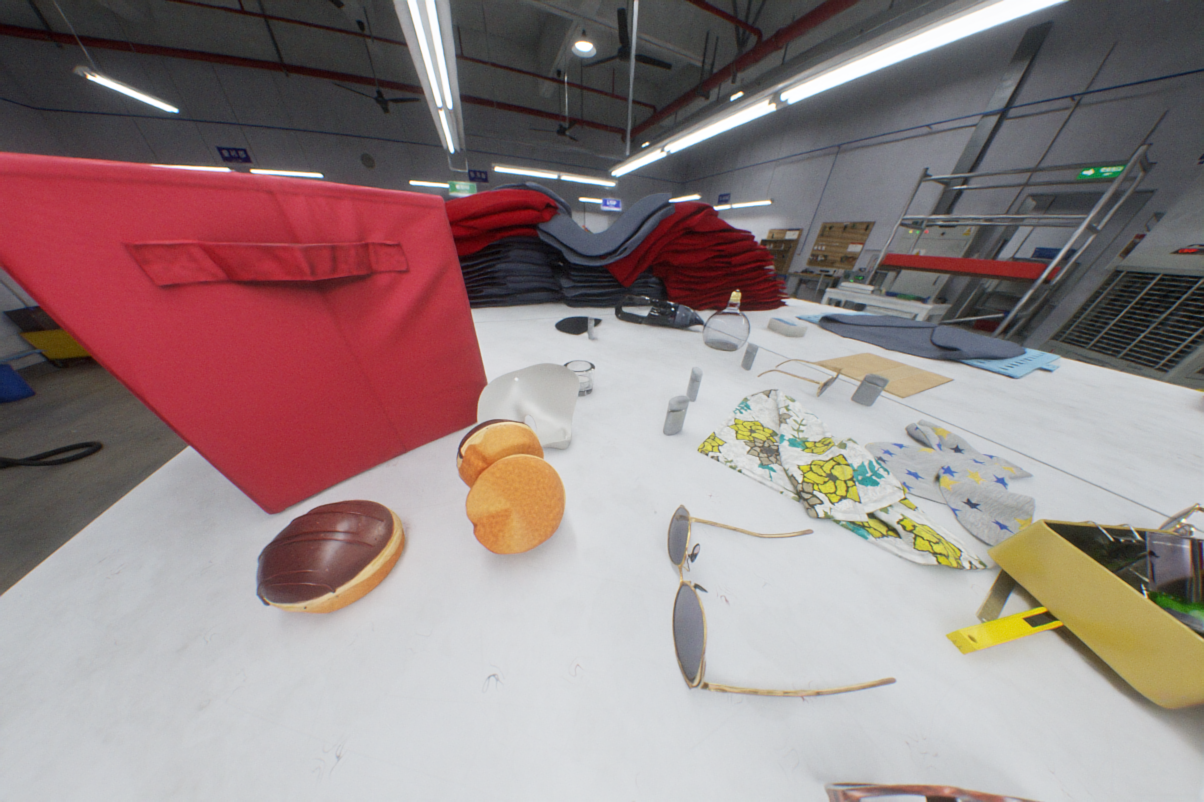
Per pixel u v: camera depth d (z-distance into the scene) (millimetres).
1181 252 1547
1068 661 180
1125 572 235
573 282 1147
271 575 167
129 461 1410
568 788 133
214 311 182
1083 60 2631
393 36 4591
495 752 142
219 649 168
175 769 125
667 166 8113
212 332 184
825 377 626
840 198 5001
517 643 185
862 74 1199
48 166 119
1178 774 132
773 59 4255
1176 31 2184
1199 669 137
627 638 191
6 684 140
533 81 5641
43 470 1306
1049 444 426
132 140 4269
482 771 136
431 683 165
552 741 147
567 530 263
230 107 4552
